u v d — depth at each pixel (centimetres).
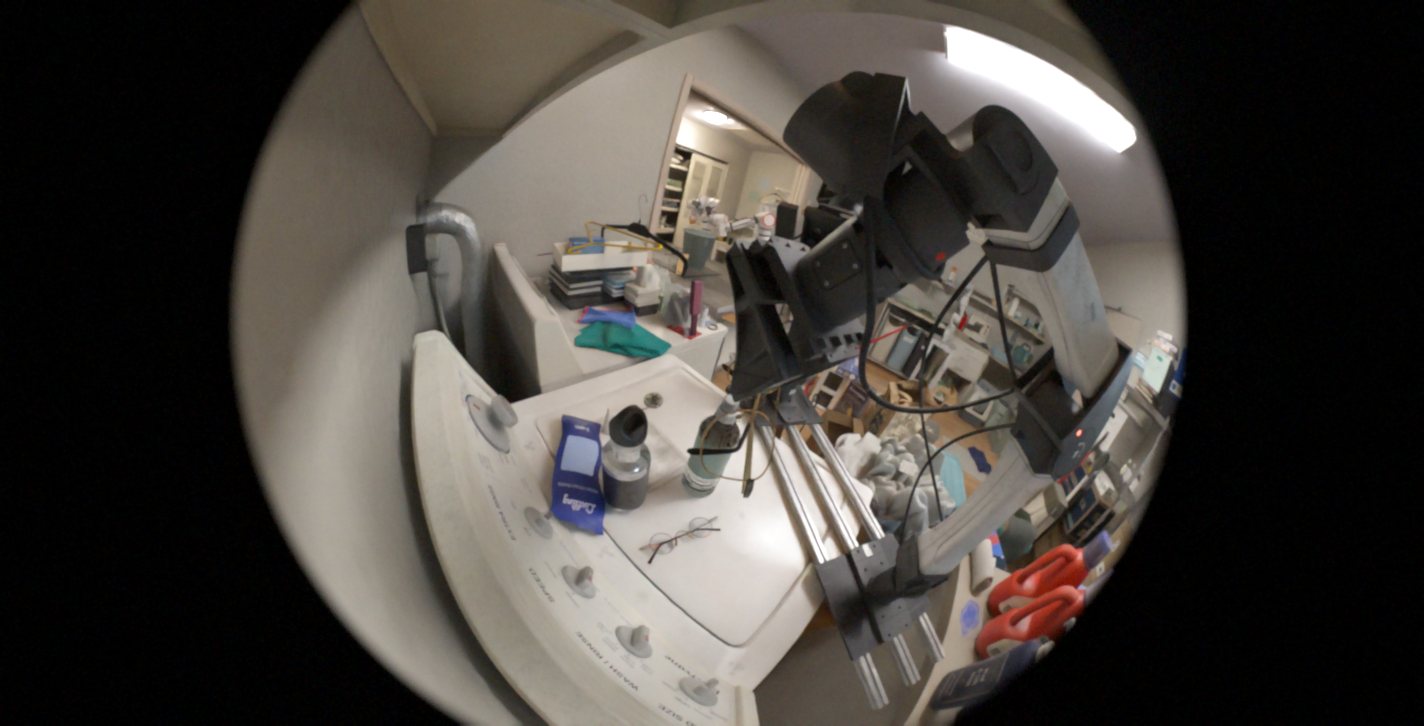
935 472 54.4
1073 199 69.3
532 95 39.7
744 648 18.2
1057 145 48.2
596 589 20.8
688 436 55.9
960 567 25.2
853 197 12.8
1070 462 6.3
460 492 15.1
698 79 121.2
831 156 12.2
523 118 49.0
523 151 84.5
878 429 128.3
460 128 58.4
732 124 294.3
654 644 15.9
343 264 10.3
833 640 38.9
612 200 128.5
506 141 76.8
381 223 20.7
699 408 64.9
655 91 111.0
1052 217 6.3
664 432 55.4
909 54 80.7
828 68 138.2
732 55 126.1
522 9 10.9
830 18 80.8
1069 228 5.6
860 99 10.6
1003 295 216.5
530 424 46.4
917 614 17.2
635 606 22.5
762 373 19.5
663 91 113.8
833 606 22.6
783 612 23.9
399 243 31.8
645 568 28.6
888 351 307.1
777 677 34.1
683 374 76.1
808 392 227.6
